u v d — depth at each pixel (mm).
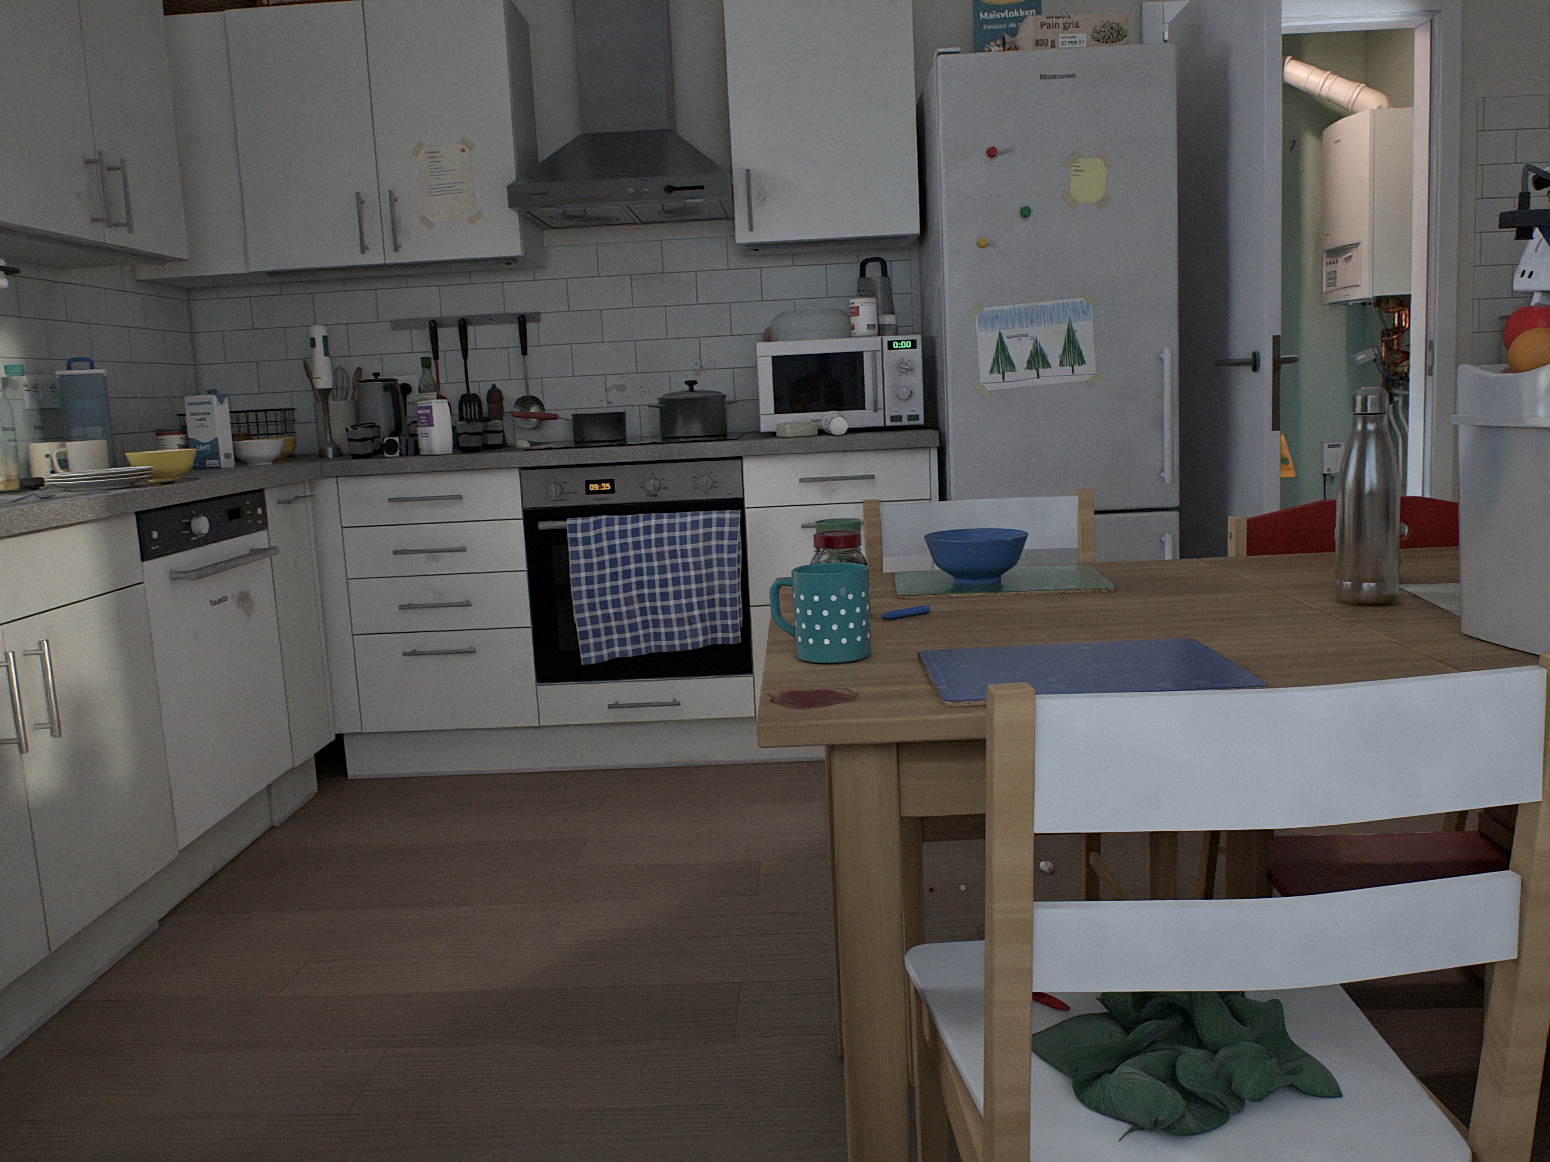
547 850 2899
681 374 3861
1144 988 837
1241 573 1734
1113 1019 1112
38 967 2158
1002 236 3129
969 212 3122
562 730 3505
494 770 3525
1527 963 848
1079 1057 1025
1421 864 1915
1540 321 1197
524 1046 2014
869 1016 1163
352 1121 1820
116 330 3442
